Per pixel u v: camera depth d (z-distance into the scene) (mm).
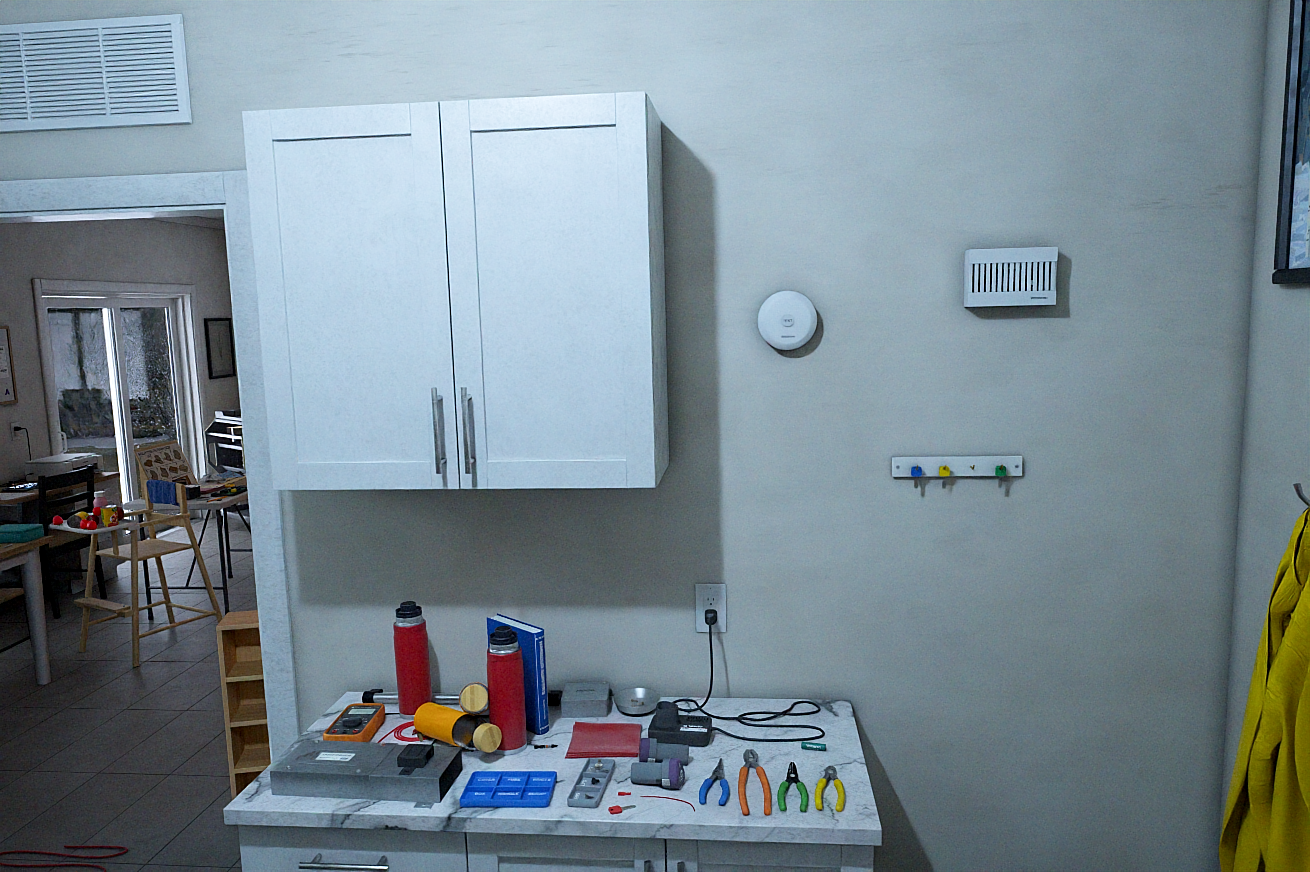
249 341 2237
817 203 2077
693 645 2245
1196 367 2044
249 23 2148
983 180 2035
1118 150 2000
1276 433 1922
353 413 1948
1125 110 1988
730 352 2141
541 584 2263
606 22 2069
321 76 2148
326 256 1908
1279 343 1907
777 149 2070
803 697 2236
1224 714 2141
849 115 2045
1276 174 1911
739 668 2242
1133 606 2128
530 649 2051
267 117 1872
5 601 4838
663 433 2064
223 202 2202
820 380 2129
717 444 2173
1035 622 2156
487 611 2286
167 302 8431
